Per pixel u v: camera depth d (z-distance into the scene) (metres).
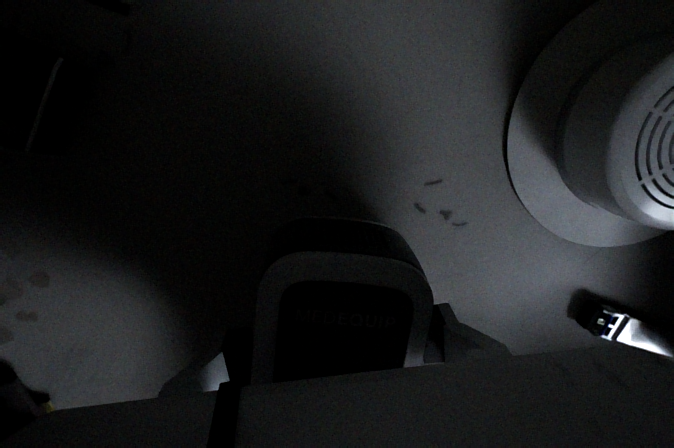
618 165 0.157
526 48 0.178
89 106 0.178
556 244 0.209
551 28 0.176
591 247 0.210
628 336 0.216
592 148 0.163
